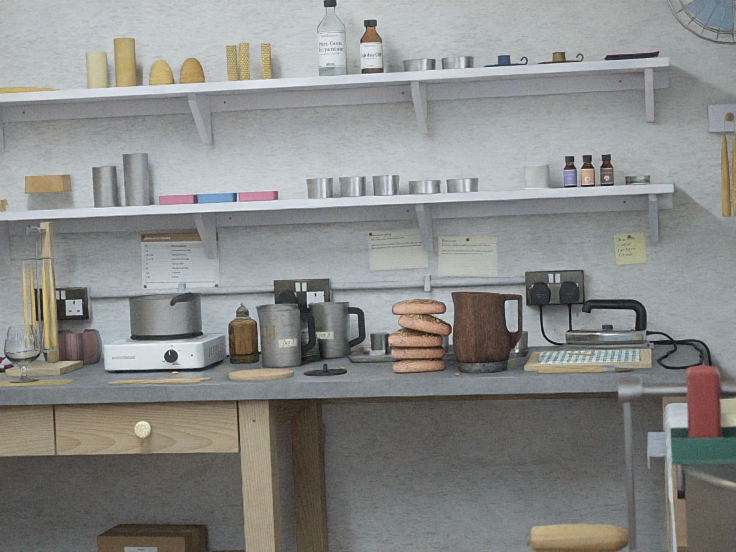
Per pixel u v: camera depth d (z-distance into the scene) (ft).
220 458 14.694
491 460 14.299
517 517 14.289
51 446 12.791
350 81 13.637
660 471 14.068
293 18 14.358
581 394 13.931
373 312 14.394
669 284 13.965
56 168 14.783
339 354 13.889
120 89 13.961
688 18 13.814
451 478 14.364
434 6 14.152
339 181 14.045
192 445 12.606
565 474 14.204
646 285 13.996
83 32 14.670
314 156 14.396
